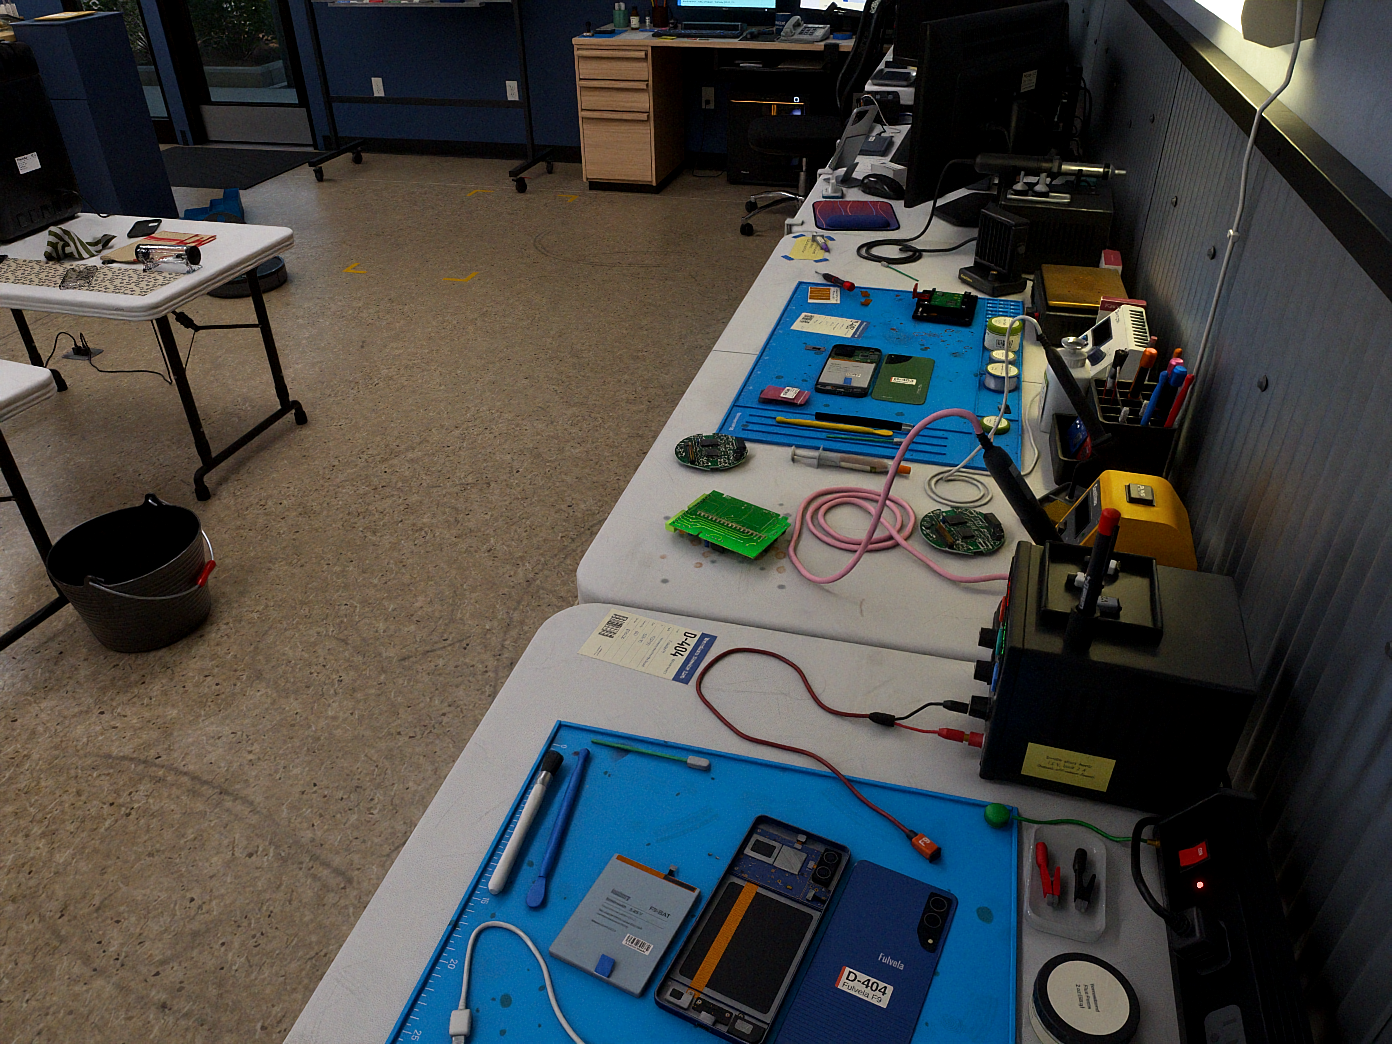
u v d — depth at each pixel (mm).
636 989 620
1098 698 690
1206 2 1114
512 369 3493
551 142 5913
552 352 3610
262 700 2113
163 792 1901
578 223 4918
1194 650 684
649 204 5177
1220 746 679
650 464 1181
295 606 2384
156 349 3701
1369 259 653
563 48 5593
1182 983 605
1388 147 724
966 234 1896
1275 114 946
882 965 635
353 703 2103
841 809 743
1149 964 635
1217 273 1098
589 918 663
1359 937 564
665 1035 600
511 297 4080
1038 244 1671
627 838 724
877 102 2692
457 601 2392
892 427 1237
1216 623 708
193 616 2284
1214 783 697
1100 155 2265
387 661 2214
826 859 697
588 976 633
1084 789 738
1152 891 681
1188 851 664
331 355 3622
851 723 822
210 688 2146
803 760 789
